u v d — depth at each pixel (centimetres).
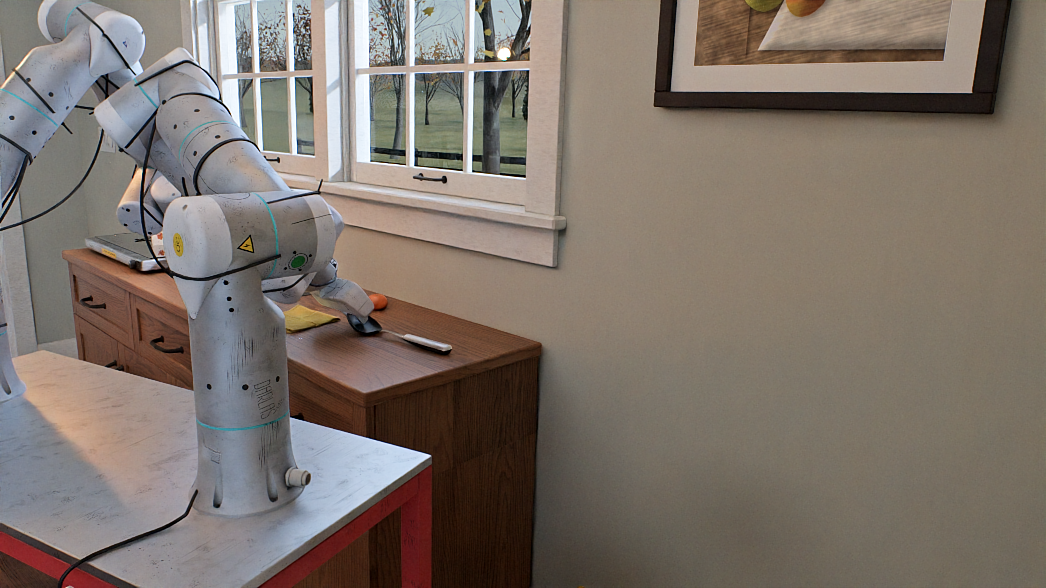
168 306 191.5
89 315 245.9
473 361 152.2
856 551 125.1
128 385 143.4
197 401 98.0
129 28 132.2
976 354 108.0
